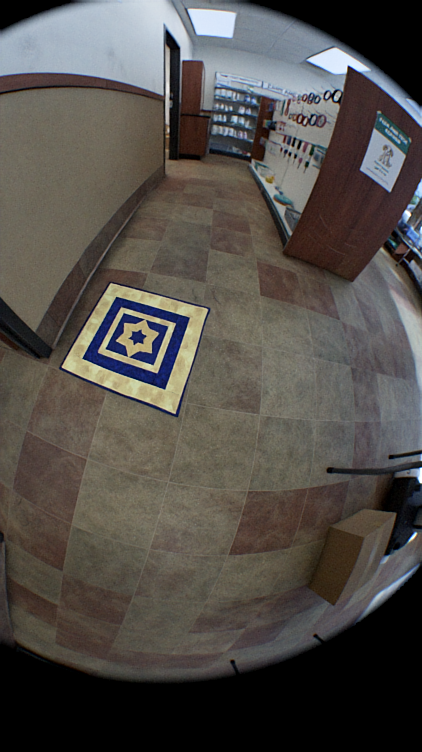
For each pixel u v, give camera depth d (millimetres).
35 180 435
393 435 513
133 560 405
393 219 471
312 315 898
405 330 860
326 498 460
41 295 679
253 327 859
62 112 338
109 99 486
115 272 1023
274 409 682
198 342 819
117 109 590
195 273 1015
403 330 860
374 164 308
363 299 986
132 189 1223
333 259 979
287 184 1337
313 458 565
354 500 408
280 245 1189
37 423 655
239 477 567
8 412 665
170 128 1822
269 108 1080
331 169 506
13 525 414
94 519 489
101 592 294
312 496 482
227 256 1091
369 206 533
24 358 788
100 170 763
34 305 651
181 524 489
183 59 770
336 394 687
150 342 820
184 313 886
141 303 915
